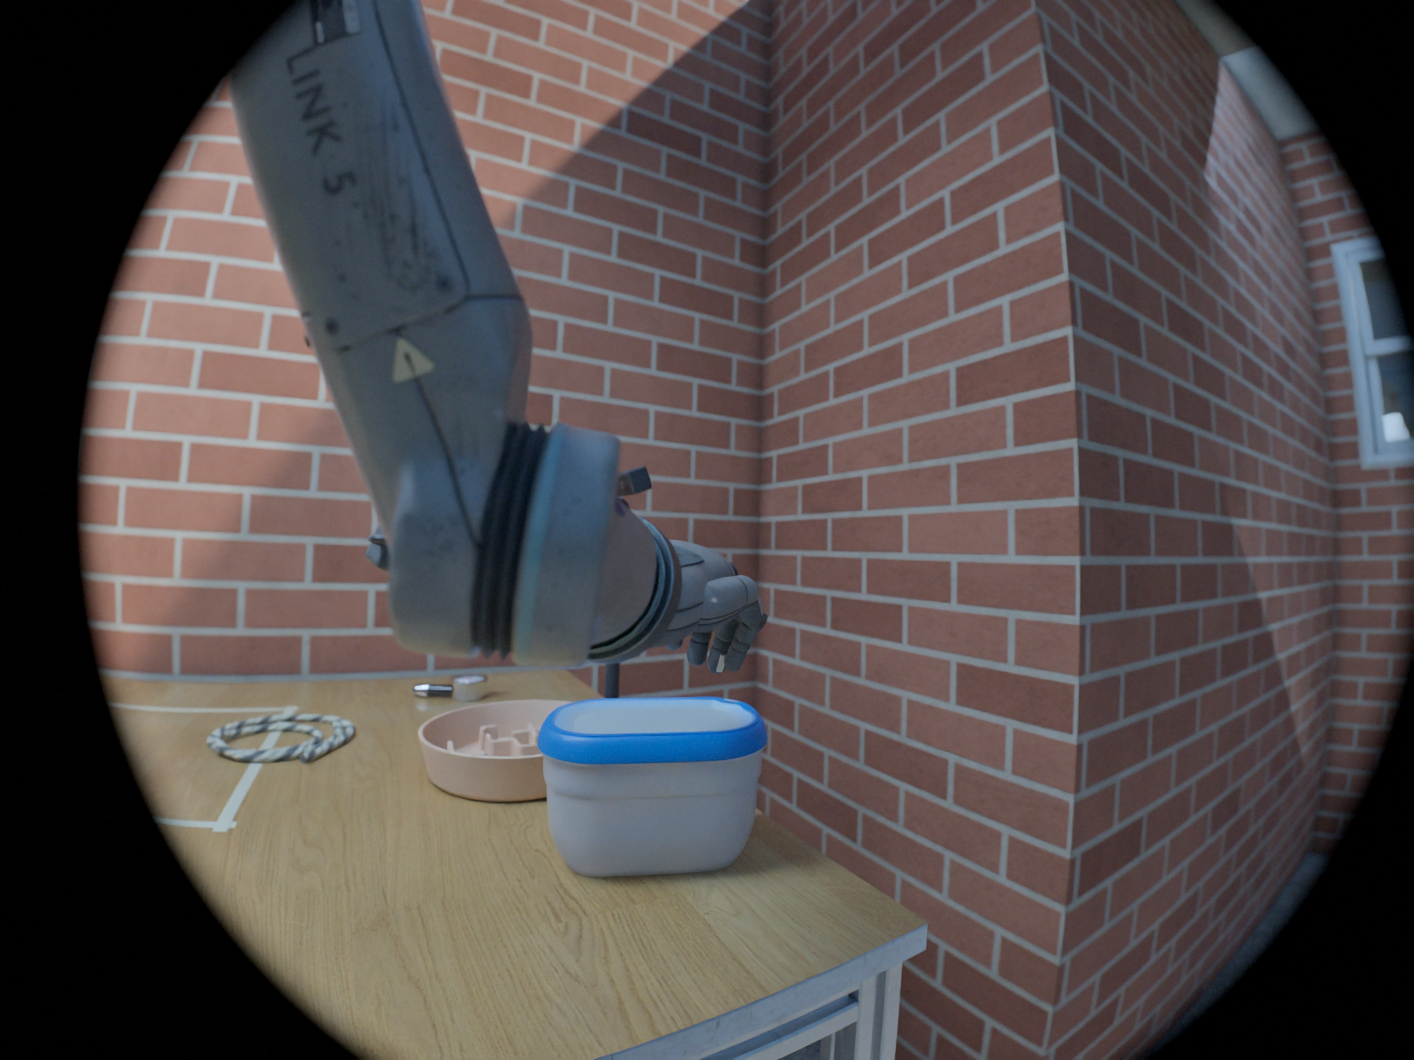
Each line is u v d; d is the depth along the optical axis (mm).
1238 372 1123
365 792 487
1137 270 875
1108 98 887
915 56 1007
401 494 149
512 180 1106
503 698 847
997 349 845
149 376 777
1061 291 760
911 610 957
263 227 873
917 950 334
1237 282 1178
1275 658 1191
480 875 375
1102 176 838
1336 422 1625
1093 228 803
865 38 1131
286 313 894
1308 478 1435
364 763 554
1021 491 800
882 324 1056
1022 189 814
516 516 157
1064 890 692
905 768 944
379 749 598
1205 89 1248
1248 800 1088
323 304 140
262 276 874
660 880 387
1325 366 1653
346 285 139
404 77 134
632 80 1253
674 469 1262
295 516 893
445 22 1037
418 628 157
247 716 652
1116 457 789
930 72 975
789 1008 283
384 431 151
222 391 840
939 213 951
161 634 772
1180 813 881
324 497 918
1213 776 964
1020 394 809
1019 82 817
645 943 317
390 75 131
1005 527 818
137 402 766
